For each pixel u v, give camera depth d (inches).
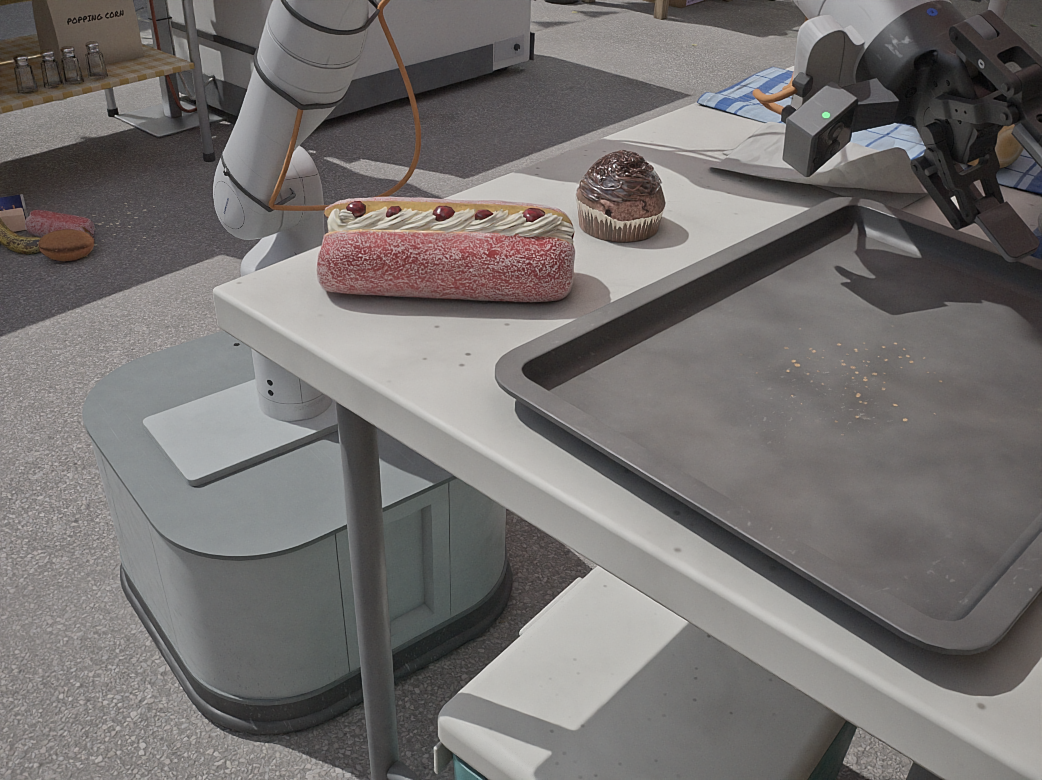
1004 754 14.40
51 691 49.05
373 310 24.76
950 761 15.07
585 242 28.36
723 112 38.49
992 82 21.50
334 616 45.12
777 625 16.49
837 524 18.31
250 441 46.73
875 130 37.04
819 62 24.31
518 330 24.15
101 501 61.13
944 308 25.41
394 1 116.73
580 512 18.84
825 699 16.38
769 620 16.58
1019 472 19.76
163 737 47.08
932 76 23.75
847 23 24.82
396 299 25.26
